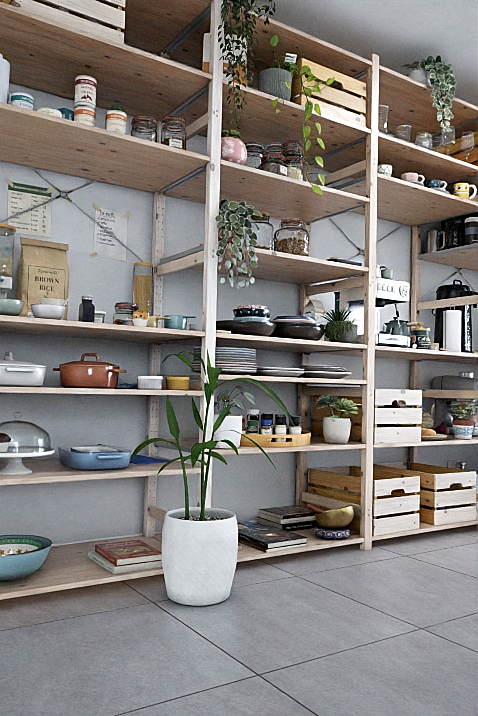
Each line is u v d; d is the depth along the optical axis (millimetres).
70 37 2144
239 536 2674
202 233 2966
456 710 1406
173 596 2053
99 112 2696
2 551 2200
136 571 2208
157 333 2289
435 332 3679
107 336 2493
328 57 2836
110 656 1640
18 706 1375
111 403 2694
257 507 3102
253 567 2486
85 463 2175
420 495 3176
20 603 2016
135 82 2452
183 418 2886
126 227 2750
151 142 2262
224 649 1701
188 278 2918
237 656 1659
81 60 2295
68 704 1389
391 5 2828
